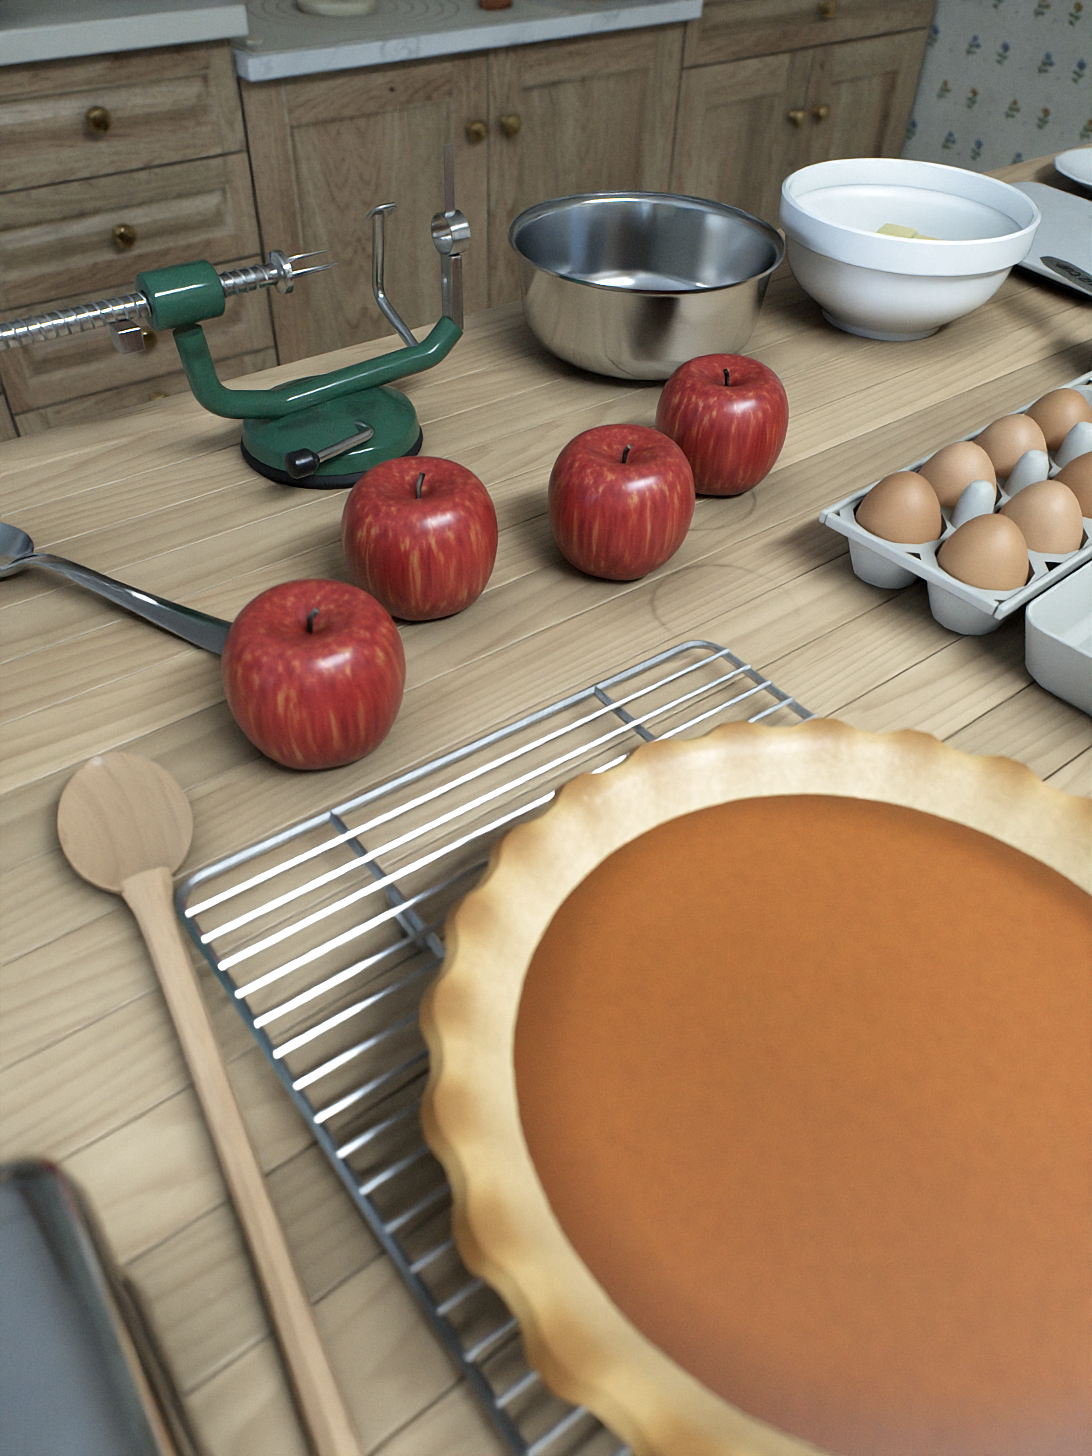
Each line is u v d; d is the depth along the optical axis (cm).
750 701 50.3
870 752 38.3
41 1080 35.8
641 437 54.7
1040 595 50.9
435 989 30.4
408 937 38.1
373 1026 37.6
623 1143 28.8
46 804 44.5
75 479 62.4
